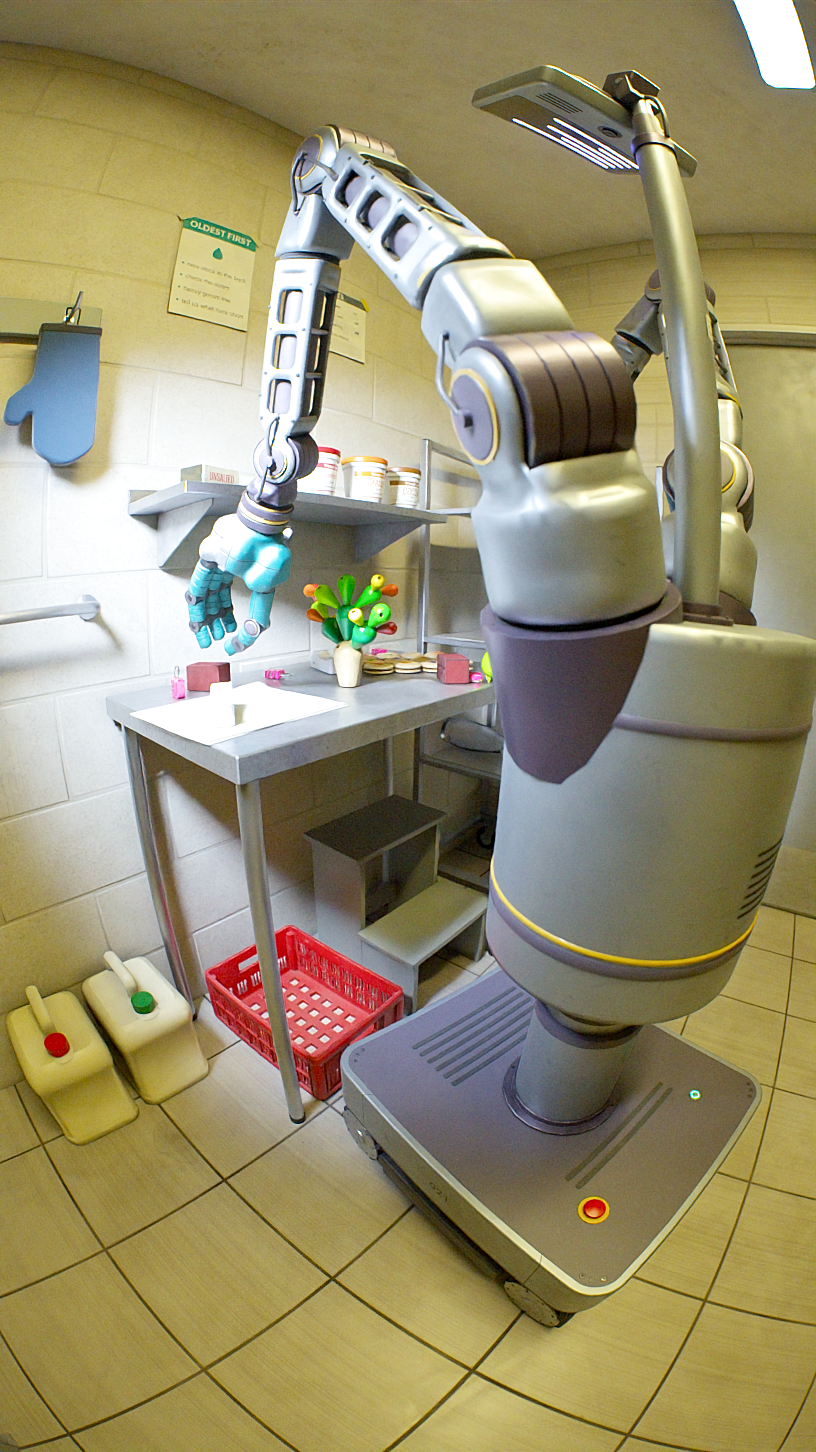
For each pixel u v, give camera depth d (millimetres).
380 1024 1081
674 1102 647
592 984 463
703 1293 408
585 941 460
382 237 364
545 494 349
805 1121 709
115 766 987
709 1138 557
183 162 651
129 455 861
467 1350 394
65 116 392
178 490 745
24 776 829
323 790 1484
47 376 633
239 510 726
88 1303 377
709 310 595
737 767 374
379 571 1489
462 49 475
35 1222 499
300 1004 1263
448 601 1780
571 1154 585
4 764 794
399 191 323
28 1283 365
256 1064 1043
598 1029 585
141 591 961
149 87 467
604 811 427
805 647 356
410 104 699
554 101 312
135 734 951
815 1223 453
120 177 574
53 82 307
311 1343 403
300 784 1412
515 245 1421
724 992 1203
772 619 1426
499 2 300
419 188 380
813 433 1162
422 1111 690
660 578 382
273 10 317
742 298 1092
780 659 350
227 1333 398
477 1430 235
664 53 345
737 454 527
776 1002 1113
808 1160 607
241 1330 409
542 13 315
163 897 1054
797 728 375
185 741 711
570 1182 535
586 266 1393
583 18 304
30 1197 549
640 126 296
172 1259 522
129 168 575
